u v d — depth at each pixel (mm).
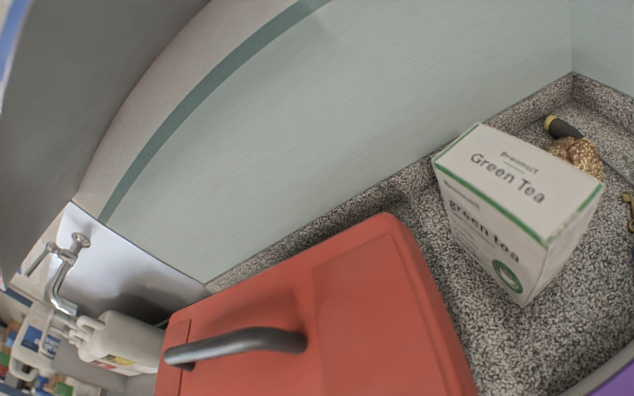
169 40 199
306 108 300
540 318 193
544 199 134
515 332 203
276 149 336
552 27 218
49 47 57
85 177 294
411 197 417
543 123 320
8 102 52
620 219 171
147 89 237
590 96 248
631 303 125
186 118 278
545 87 290
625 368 67
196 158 322
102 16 77
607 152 216
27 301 493
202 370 206
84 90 123
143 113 257
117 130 261
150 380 520
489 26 231
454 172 199
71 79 96
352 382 128
